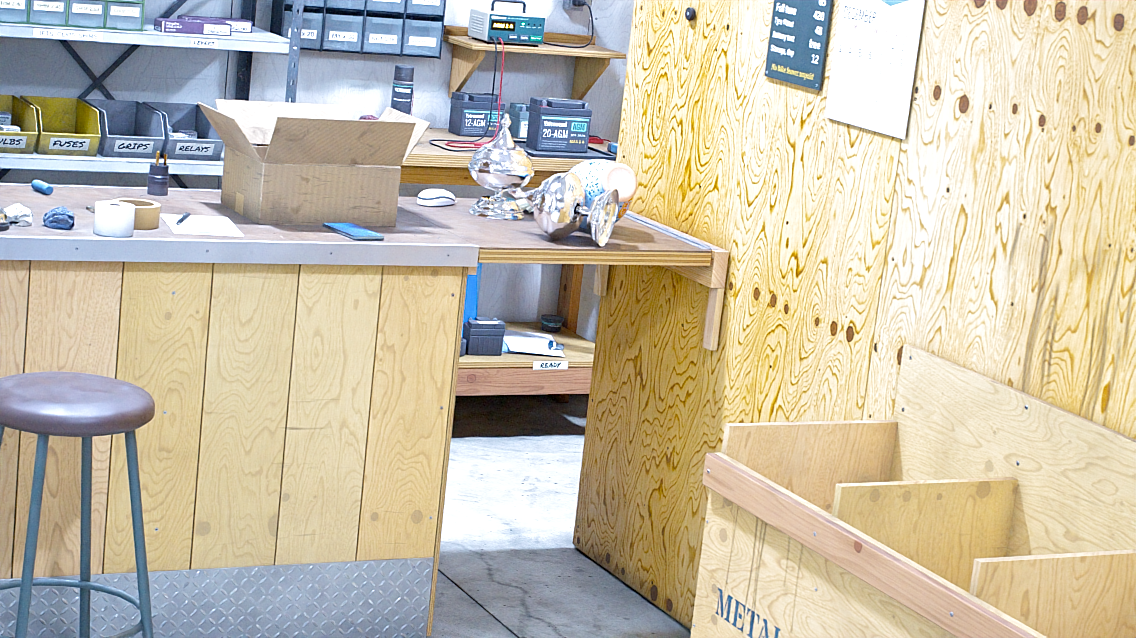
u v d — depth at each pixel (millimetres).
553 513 6179
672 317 5411
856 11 4697
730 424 4367
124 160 6186
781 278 4972
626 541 5618
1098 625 3800
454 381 4963
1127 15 3954
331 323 4795
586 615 5382
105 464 4639
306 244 4676
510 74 7154
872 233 4657
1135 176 3935
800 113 4903
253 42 6262
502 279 7318
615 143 6939
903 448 4523
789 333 4942
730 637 4318
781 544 4155
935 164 4461
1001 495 4185
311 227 4866
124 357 4602
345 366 4834
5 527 4574
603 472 5730
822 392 4824
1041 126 4166
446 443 4991
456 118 6951
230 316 4686
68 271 4506
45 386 4226
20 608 4143
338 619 4971
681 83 5373
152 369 4636
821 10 4812
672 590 5408
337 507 4907
